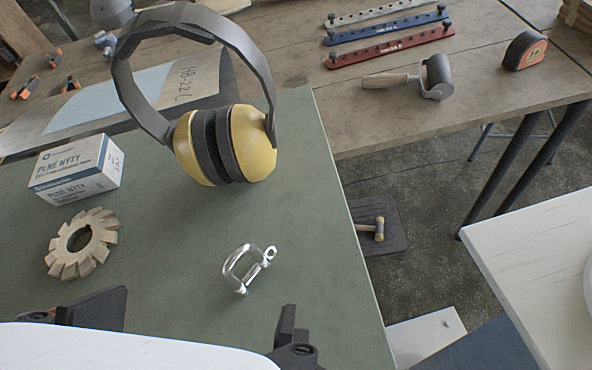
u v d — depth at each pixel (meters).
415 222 1.345
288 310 0.142
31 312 0.119
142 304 0.299
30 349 0.074
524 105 0.603
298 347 0.112
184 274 0.309
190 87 0.568
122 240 0.347
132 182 0.396
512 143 0.793
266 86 0.253
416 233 1.316
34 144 0.549
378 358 0.238
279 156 0.376
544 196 1.305
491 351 0.411
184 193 0.370
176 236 0.337
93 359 0.073
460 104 0.635
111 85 0.676
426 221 1.339
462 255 1.230
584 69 0.632
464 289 1.158
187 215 0.350
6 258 0.362
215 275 0.302
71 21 3.422
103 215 0.356
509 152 0.815
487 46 0.722
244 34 0.239
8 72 2.611
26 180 0.437
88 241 0.354
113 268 0.328
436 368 0.704
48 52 1.153
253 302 0.281
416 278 1.212
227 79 0.819
